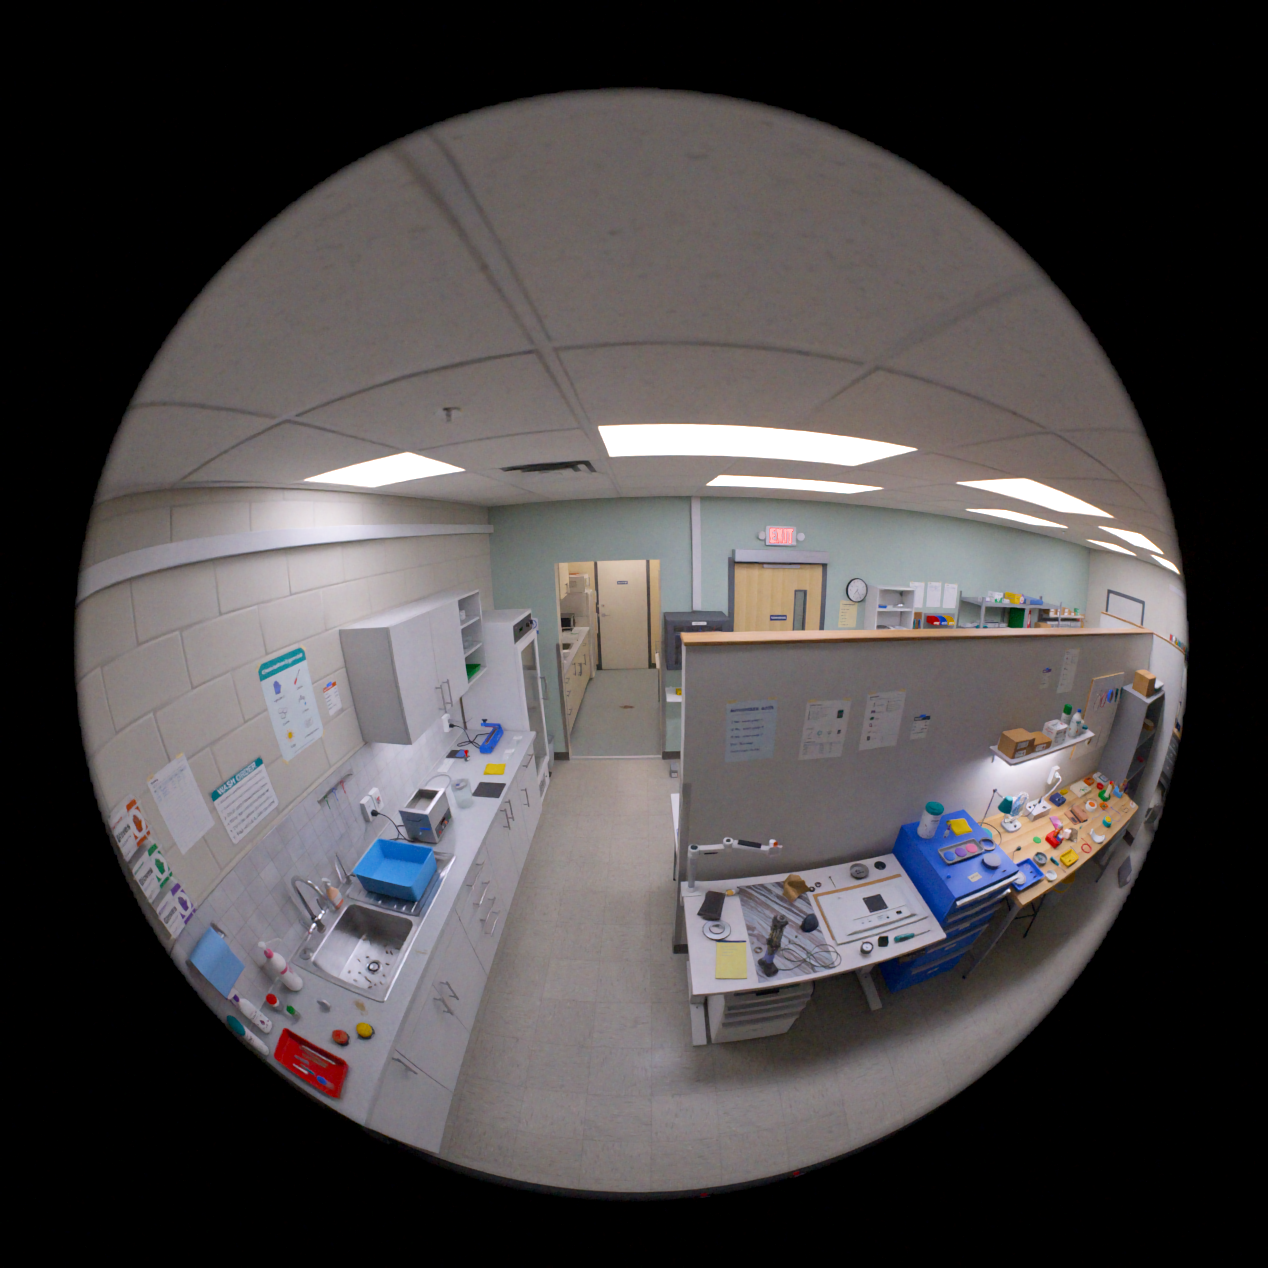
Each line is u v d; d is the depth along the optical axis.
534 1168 0.600
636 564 7.013
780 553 3.723
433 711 2.113
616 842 3.158
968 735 1.673
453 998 1.320
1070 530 2.358
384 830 1.912
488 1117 0.919
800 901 1.624
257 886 0.940
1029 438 0.687
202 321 0.154
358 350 0.454
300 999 0.778
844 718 1.650
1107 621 2.197
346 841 1.580
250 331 0.261
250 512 1.082
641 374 0.756
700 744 1.689
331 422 0.736
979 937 1.588
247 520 1.072
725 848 1.696
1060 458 0.721
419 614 1.991
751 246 0.306
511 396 0.835
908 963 1.417
